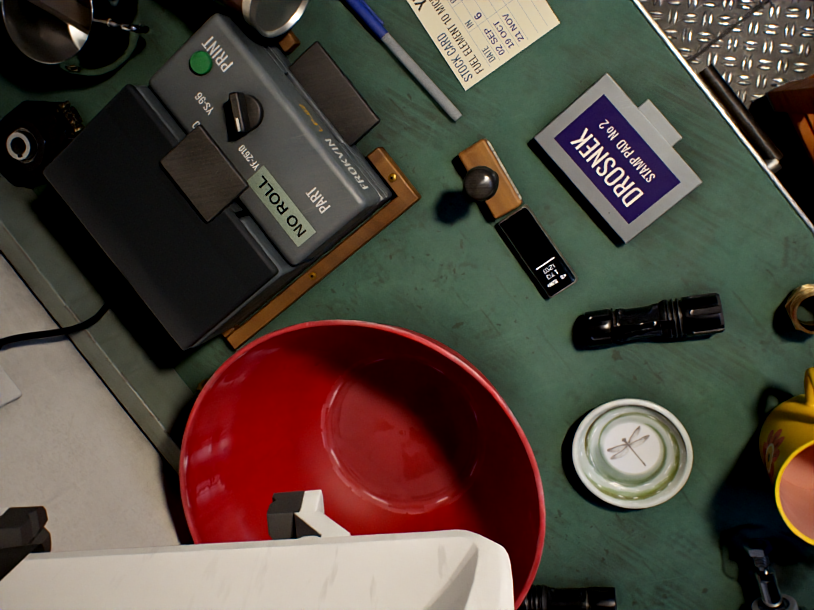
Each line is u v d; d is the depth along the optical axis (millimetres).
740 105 860
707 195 665
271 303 766
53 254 784
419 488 777
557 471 745
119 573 199
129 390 757
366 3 699
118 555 207
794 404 660
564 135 668
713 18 1470
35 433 674
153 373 792
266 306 768
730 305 678
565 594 747
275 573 195
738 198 660
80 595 191
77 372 753
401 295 747
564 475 744
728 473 707
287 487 763
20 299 753
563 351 721
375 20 695
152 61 760
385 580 189
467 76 691
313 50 696
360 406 775
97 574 199
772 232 659
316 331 669
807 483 680
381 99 715
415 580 188
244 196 673
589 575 758
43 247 779
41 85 794
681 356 697
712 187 663
